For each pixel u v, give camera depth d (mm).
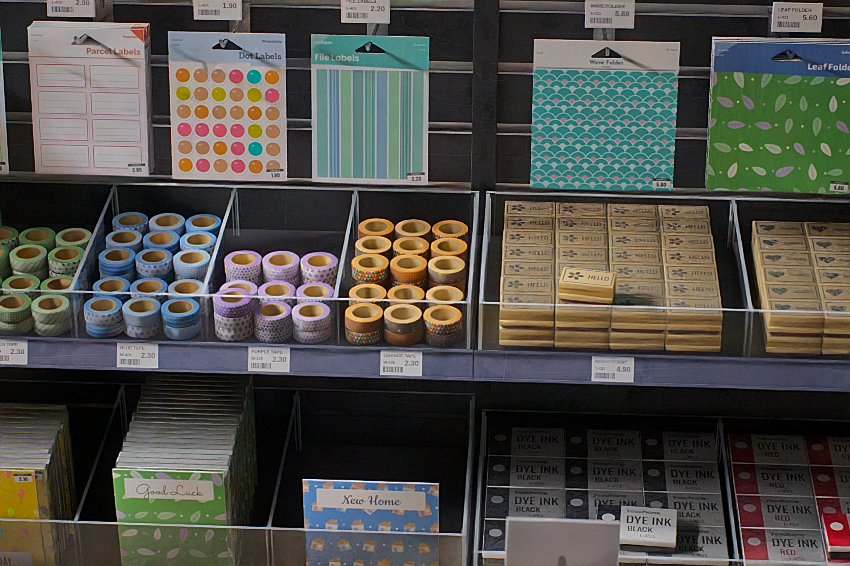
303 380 2558
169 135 2465
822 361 2214
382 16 2235
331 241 2465
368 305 2271
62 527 2371
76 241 2370
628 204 2438
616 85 2304
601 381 2230
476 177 2457
